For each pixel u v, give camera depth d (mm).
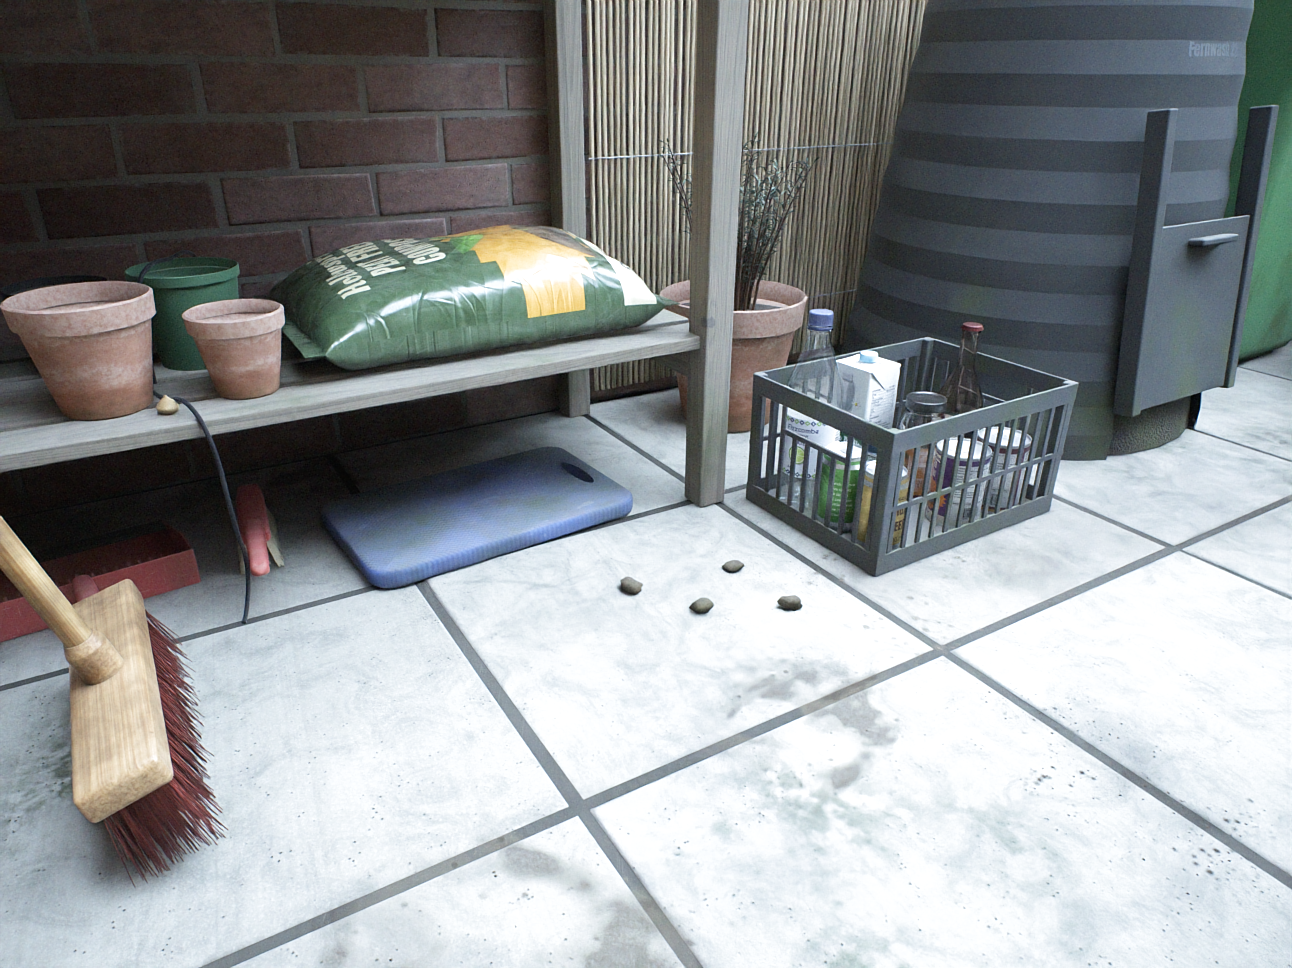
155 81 1179
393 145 1363
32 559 713
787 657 988
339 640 1016
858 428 1105
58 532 1244
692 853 742
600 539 1233
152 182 1222
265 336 960
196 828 714
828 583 1130
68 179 1171
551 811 785
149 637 851
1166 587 1123
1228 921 686
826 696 931
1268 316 1909
